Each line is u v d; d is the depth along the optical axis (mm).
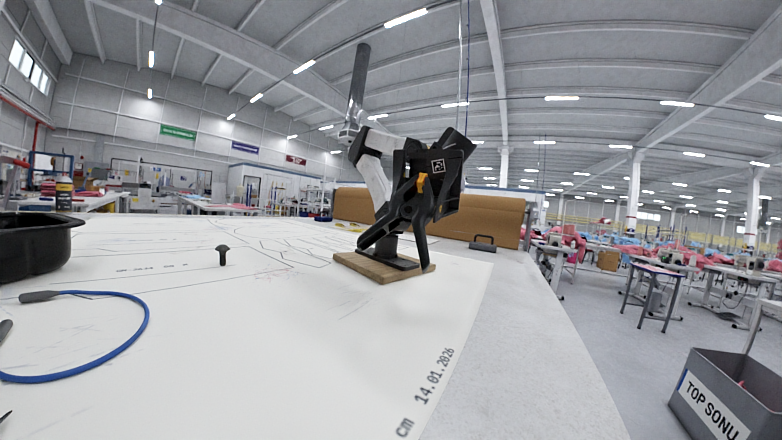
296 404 126
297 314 259
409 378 171
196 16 4655
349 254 564
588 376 154
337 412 126
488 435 110
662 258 1687
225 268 366
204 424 88
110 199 1786
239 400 116
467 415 129
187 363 131
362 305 314
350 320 265
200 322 191
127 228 482
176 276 281
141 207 5065
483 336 248
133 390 86
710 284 1604
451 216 1335
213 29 5314
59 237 155
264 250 545
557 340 229
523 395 145
